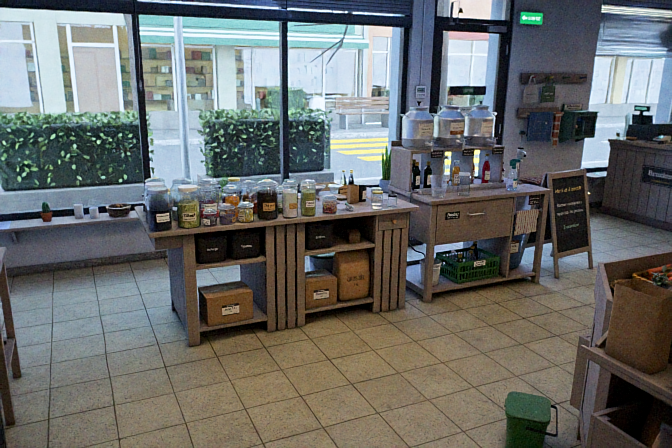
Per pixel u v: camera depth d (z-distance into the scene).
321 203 3.995
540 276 4.834
